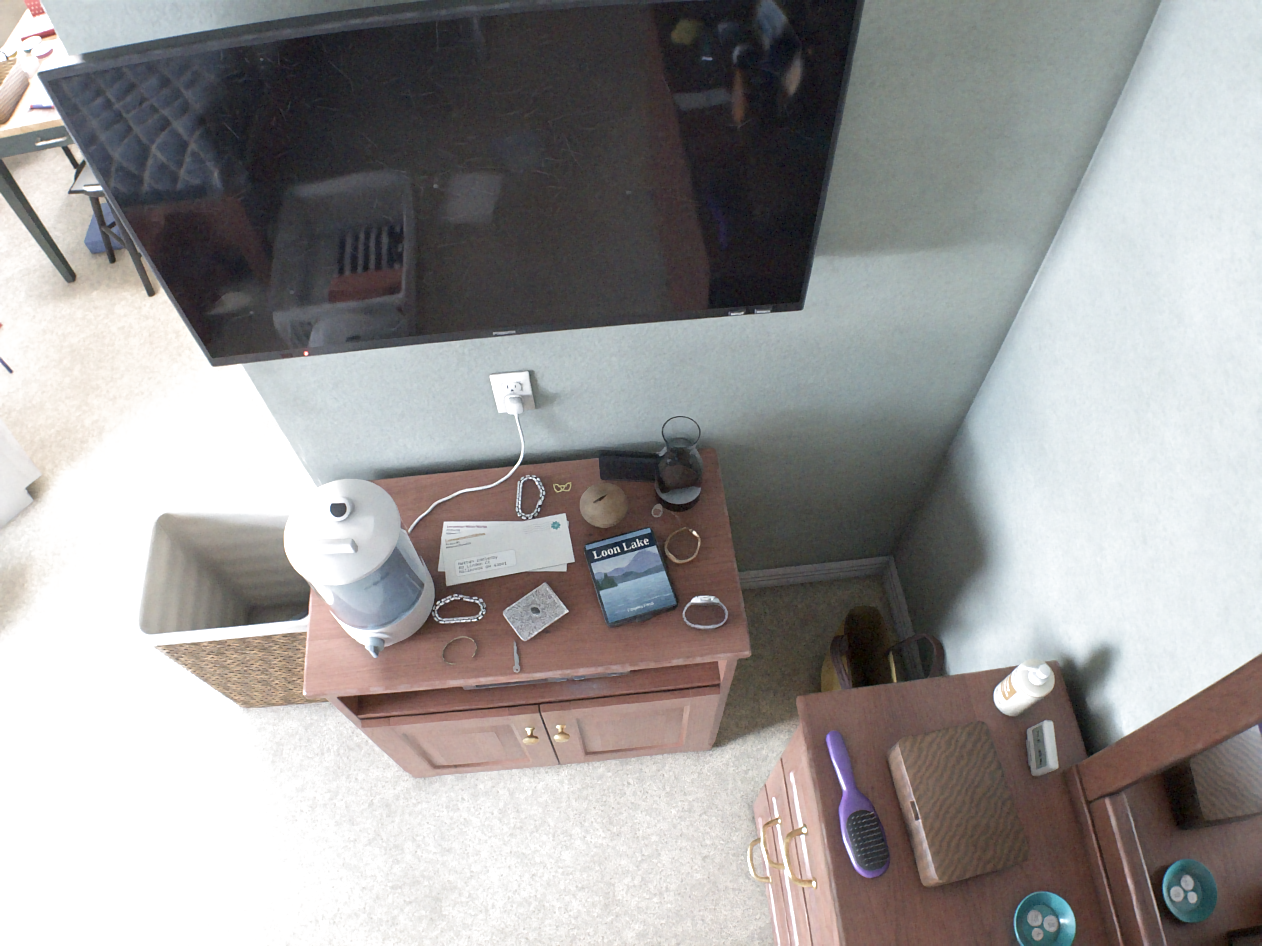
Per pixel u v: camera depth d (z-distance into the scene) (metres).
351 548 1.306
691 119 1.004
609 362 1.549
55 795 2.142
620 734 1.919
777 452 1.865
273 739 2.232
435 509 1.694
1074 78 1.104
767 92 0.980
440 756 1.945
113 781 2.167
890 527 2.237
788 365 1.608
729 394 1.668
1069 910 1.209
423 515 1.682
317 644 1.552
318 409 1.573
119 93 0.875
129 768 2.186
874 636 2.183
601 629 1.561
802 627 2.379
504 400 1.603
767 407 1.718
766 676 2.309
